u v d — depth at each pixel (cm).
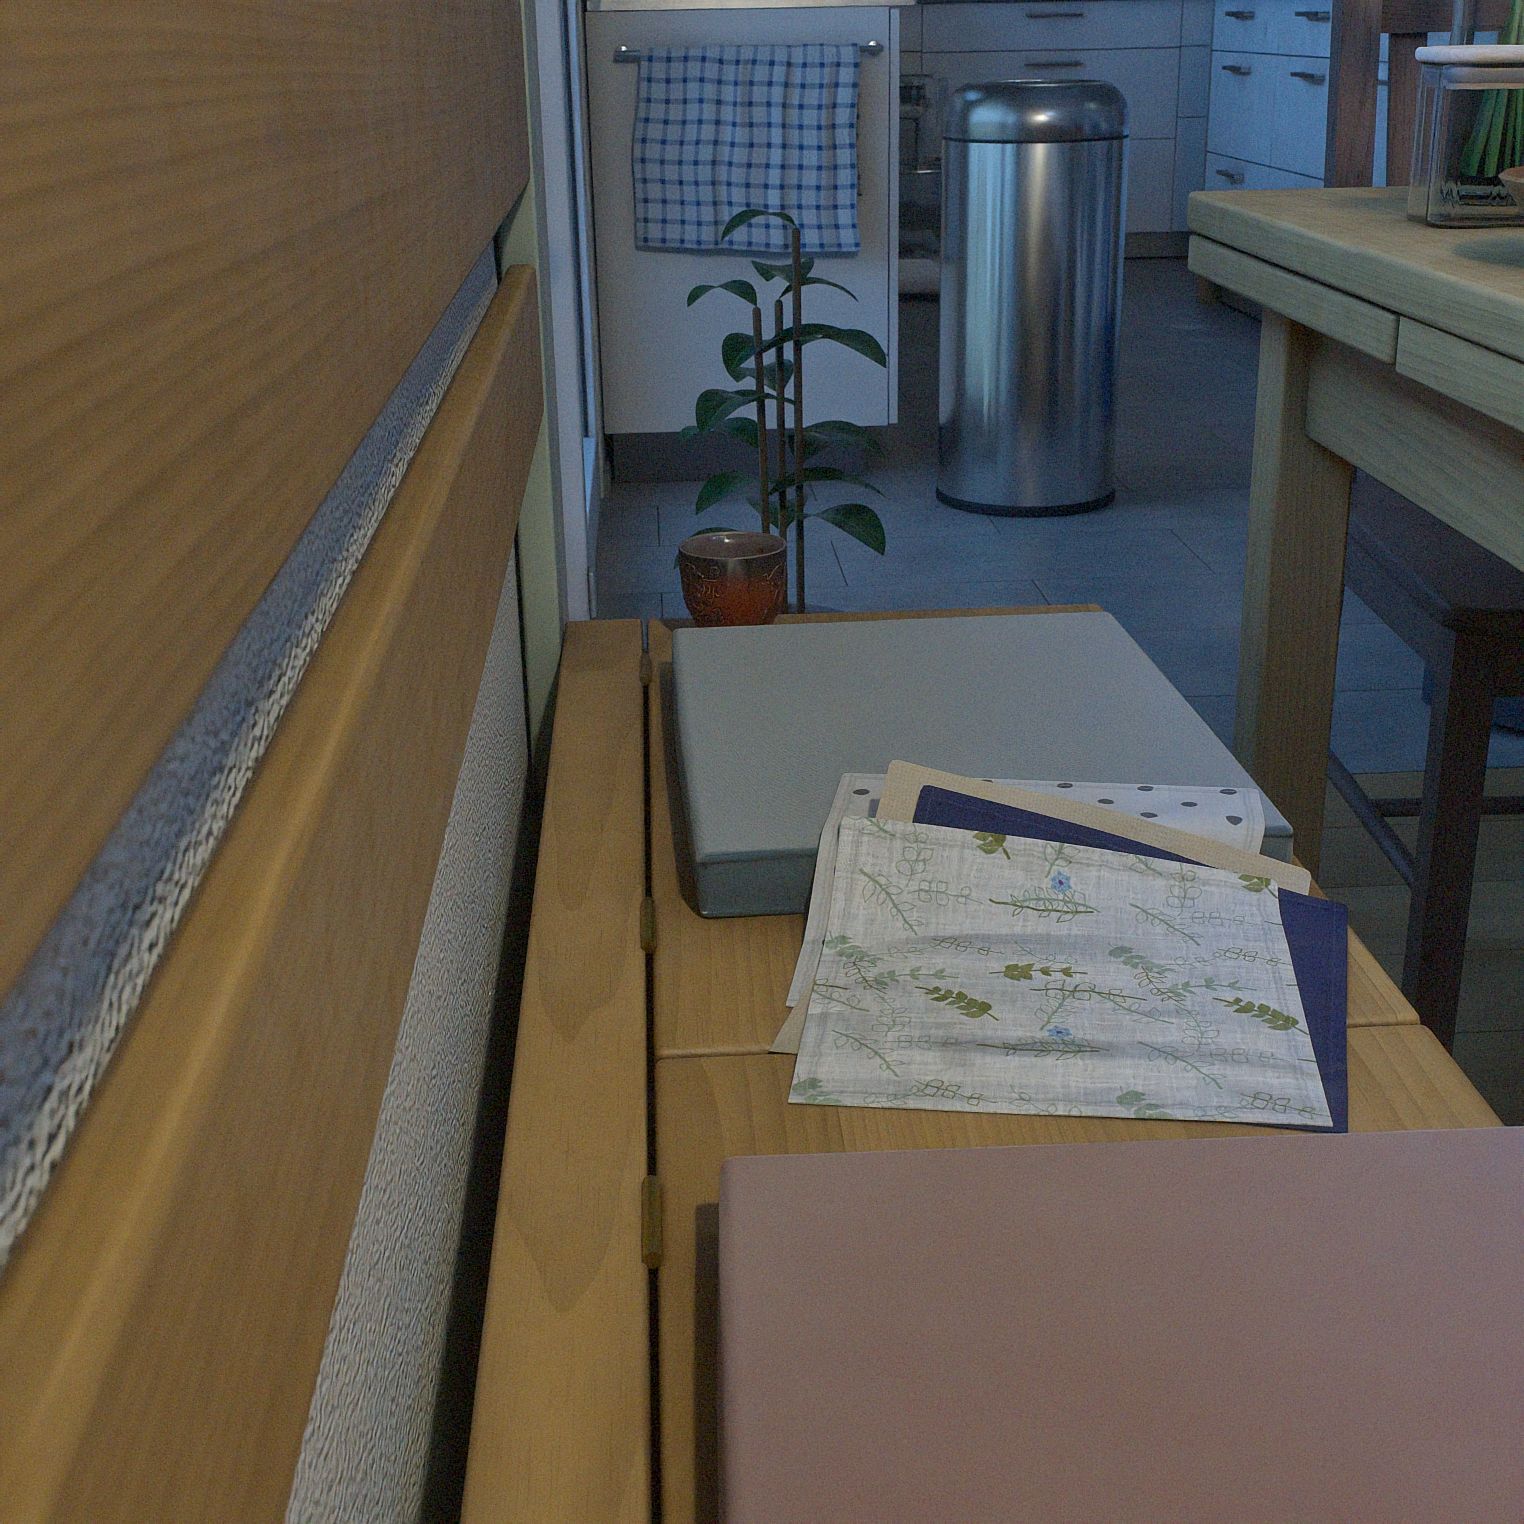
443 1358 80.9
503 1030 114.9
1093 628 128.7
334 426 45.3
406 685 56.3
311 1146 39.1
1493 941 196.9
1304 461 133.6
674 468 394.5
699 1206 73.6
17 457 22.7
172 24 31.0
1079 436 359.3
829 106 366.7
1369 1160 69.3
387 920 50.7
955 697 116.4
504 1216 73.2
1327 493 134.5
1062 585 320.1
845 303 385.2
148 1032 32.1
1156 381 490.2
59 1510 22.7
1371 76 174.7
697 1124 79.0
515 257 130.0
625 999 89.2
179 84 31.3
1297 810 142.6
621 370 387.1
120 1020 35.7
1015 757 107.0
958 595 315.9
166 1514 27.3
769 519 237.2
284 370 39.4
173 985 33.7
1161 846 96.8
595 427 367.1
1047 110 338.3
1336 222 116.0
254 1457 33.0
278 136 39.7
